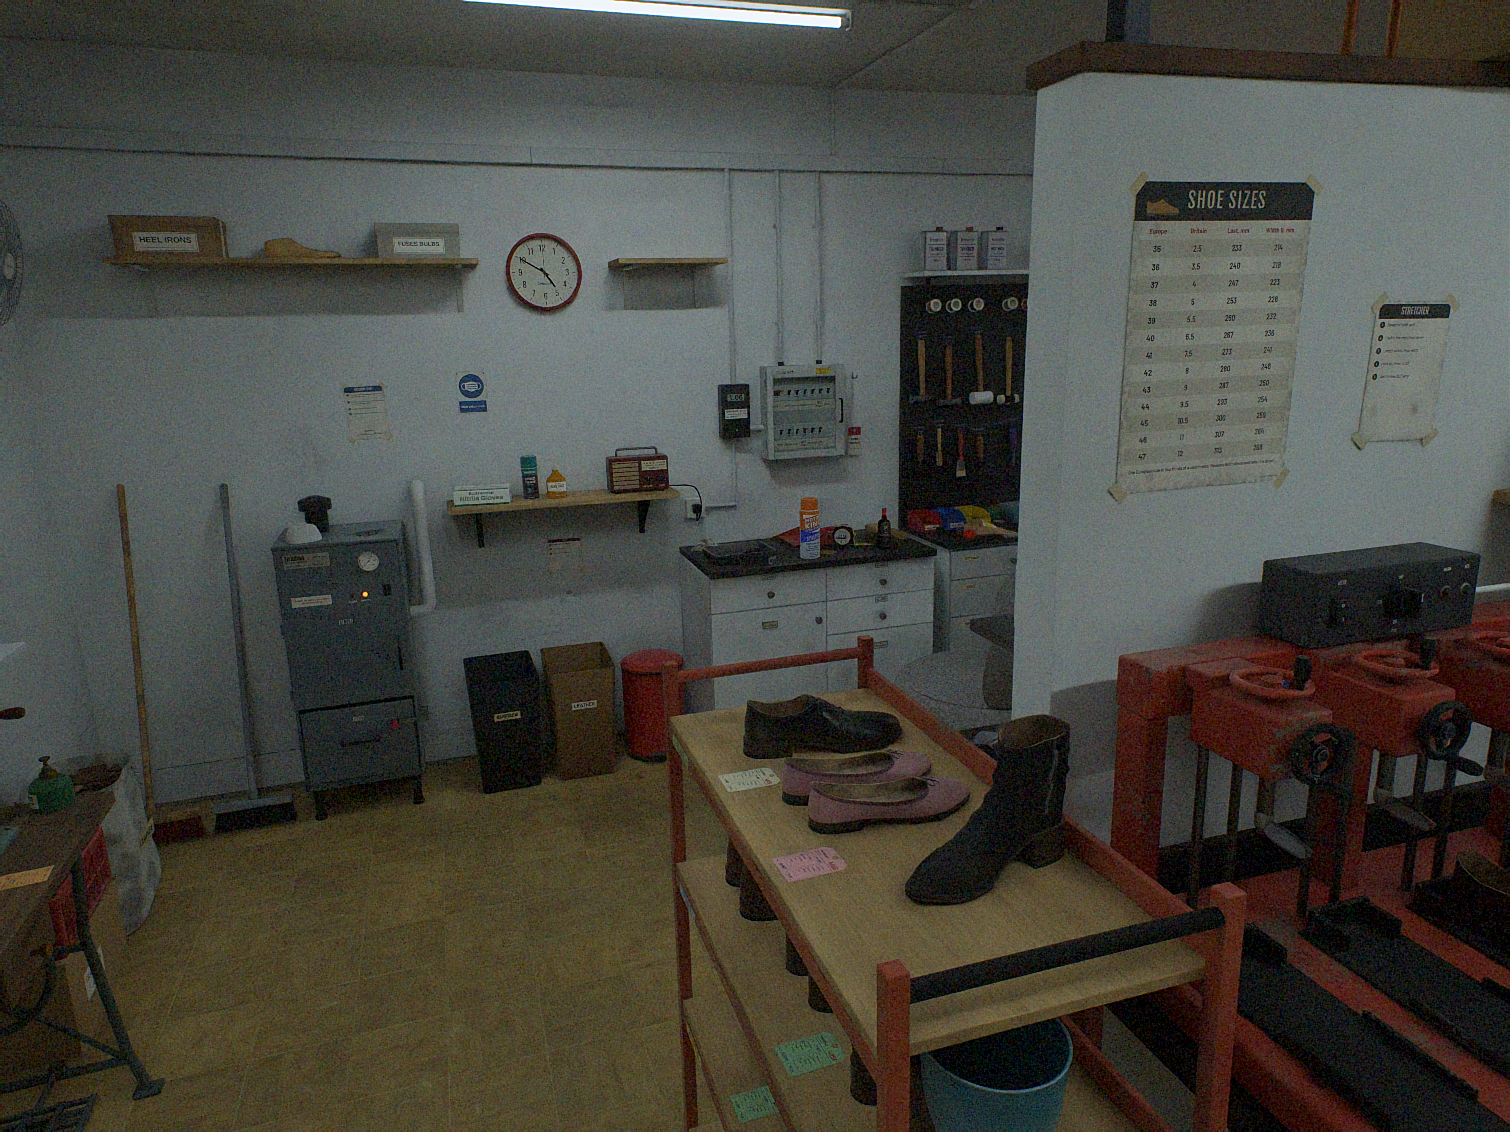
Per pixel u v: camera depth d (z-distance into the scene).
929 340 4.497
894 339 4.474
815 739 1.636
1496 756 1.400
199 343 3.628
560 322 4.003
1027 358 1.421
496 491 3.876
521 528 4.134
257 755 3.998
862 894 1.238
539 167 3.854
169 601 3.782
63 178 3.402
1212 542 1.481
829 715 1.638
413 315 3.828
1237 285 1.392
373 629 3.634
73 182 3.413
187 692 3.872
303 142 3.554
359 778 3.753
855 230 4.306
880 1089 0.971
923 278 4.454
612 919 3.079
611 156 3.885
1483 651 1.362
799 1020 1.455
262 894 3.282
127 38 3.295
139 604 3.753
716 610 3.935
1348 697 1.338
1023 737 1.312
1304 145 1.378
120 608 3.737
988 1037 1.274
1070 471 1.376
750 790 1.520
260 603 3.883
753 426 4.314
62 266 3.454
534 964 2.875
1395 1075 1.168
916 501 4.656
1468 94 1.444
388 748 3.749
